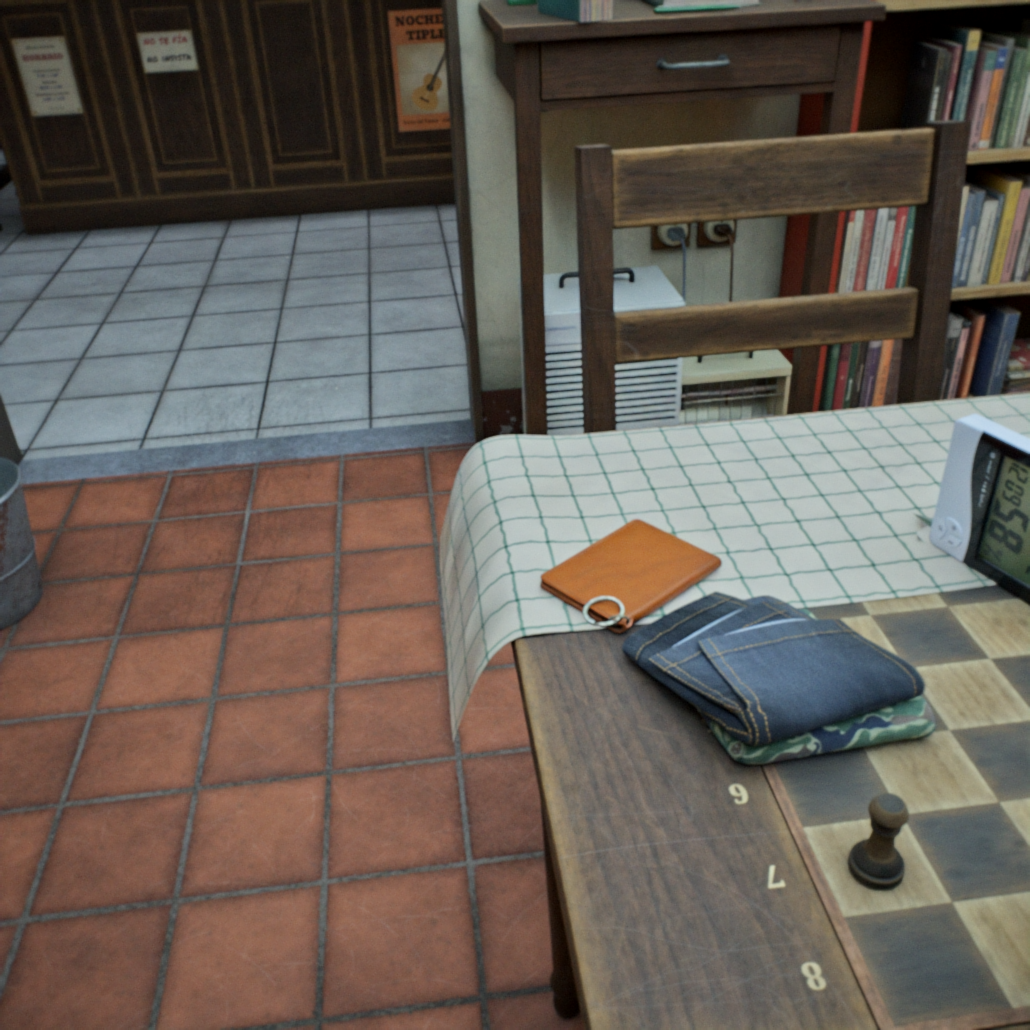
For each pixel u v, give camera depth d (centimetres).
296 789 151.7
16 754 160.2
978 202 202.1
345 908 133.8
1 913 135.2
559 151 208.9
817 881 47.5
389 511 217.6
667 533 70.9
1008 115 193.3
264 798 150.5
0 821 148.7
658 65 165.5
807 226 211.8
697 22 161.0
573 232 218.4
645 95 168.6
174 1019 121.6
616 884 47.8
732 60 166.8
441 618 185.4
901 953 44.2
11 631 187.1
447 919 131.8
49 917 134.4
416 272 349.2
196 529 214.5
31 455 245.8
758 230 223.3
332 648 179.4
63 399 272.4
